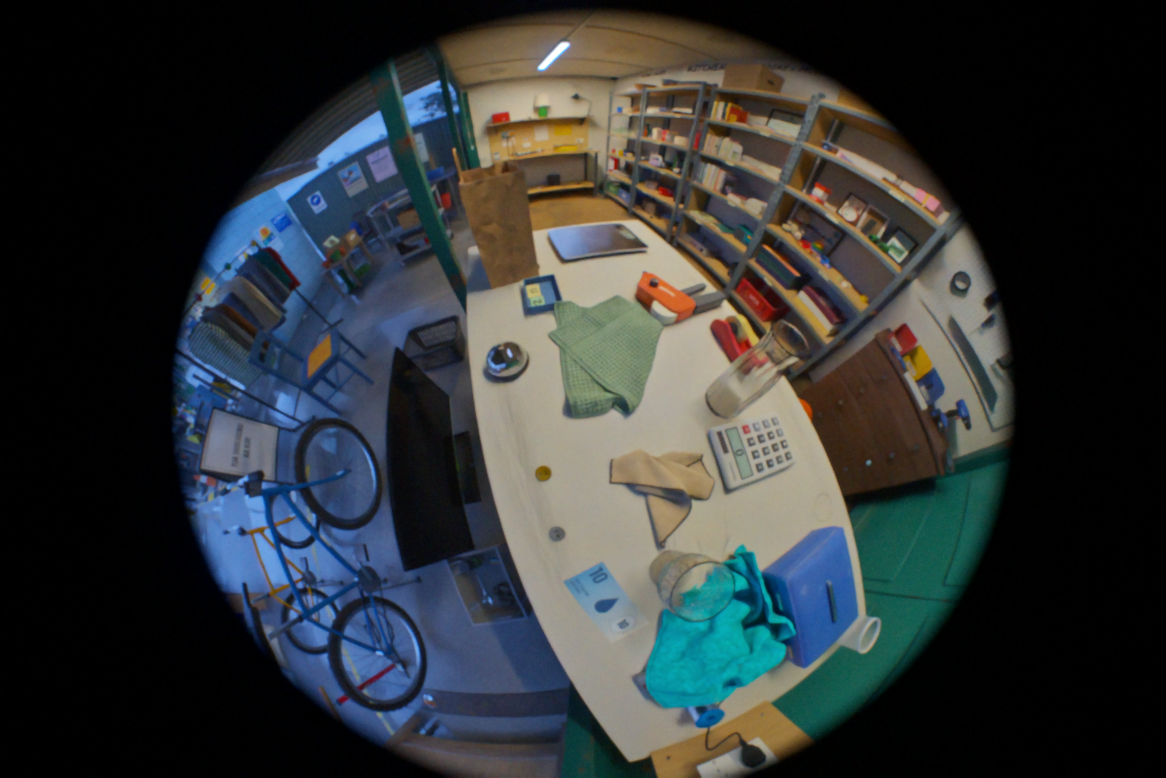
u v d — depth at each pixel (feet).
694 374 1.472
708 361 1.521
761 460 1.173
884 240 1.741
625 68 2.777
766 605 0.757
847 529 0.979
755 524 1.070
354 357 5.198
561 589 0.943
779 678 0.536
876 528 2.191
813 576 0.685
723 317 1.722
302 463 1.923
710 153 3.669
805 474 1.180
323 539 1.775
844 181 1.724
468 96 3.485
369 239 8.767
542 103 4.694
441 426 3.807
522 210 1.274
